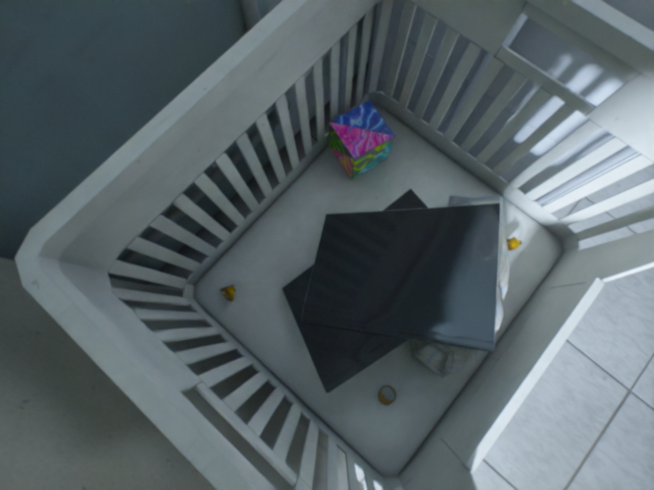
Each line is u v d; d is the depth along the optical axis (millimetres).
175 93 448
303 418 594
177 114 217
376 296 362
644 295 714
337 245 415
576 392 673
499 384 356
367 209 468
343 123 427
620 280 721
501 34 297
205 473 171
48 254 204
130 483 214
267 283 446
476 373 416
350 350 358
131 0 331
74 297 196
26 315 273
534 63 425
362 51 378
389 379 418
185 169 273
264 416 288
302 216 466
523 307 438
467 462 301
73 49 321
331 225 433
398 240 376
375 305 358
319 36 295
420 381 418
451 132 442
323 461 495
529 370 320
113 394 273
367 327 354
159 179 257
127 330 236
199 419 185
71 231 209
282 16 233
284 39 245
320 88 359
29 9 277
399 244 374
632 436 654
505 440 655
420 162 483
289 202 471
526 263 449
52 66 317
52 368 246
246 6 408
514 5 272
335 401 413
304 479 244
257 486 173
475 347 297
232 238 445
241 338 431
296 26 246
